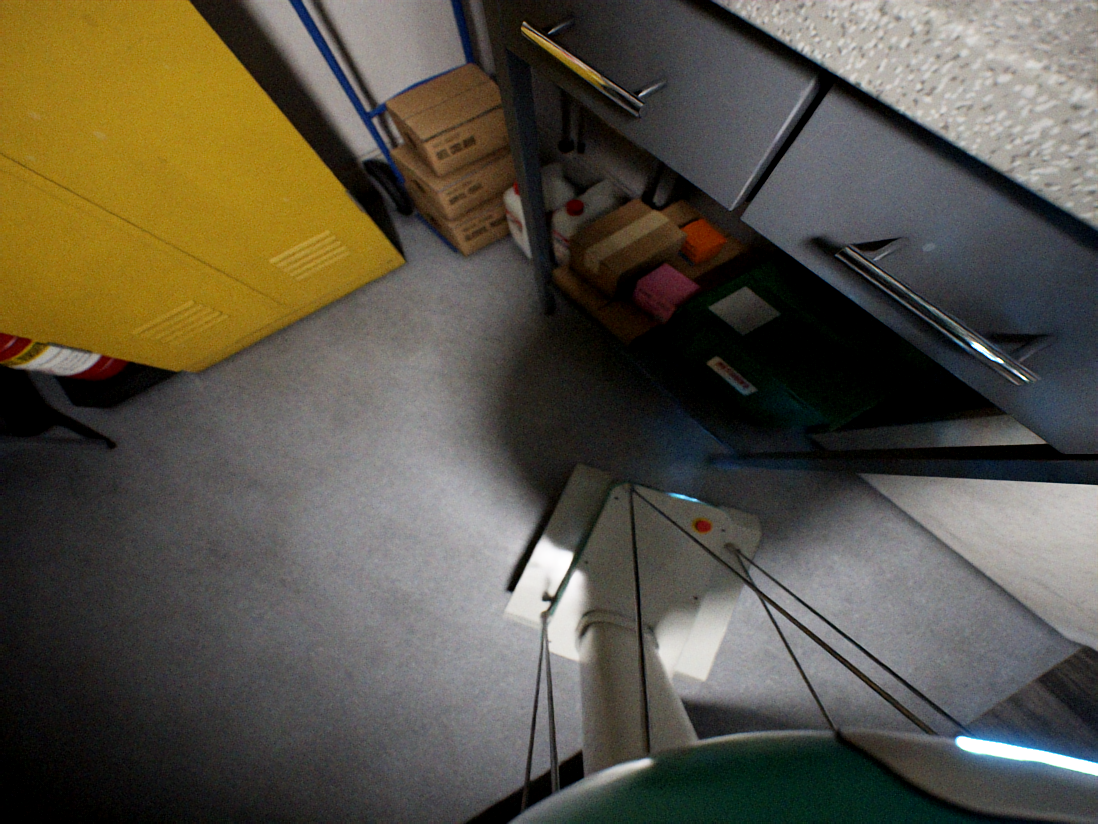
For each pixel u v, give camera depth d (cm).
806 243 28.7
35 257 65.3
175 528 103.3
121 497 106.3
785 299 62.8
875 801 9.2
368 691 91.5
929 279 24.1
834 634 88.0
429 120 81.2
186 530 103.0
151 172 63.0
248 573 99.5
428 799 85.8
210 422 109.6
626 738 39.8
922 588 88.9
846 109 20.7
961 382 73.3
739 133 26.2
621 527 75.3
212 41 53.3
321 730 90.3
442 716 89.3
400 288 115.4
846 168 22.9
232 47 78.5
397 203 109.7
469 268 115.4
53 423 112.7
